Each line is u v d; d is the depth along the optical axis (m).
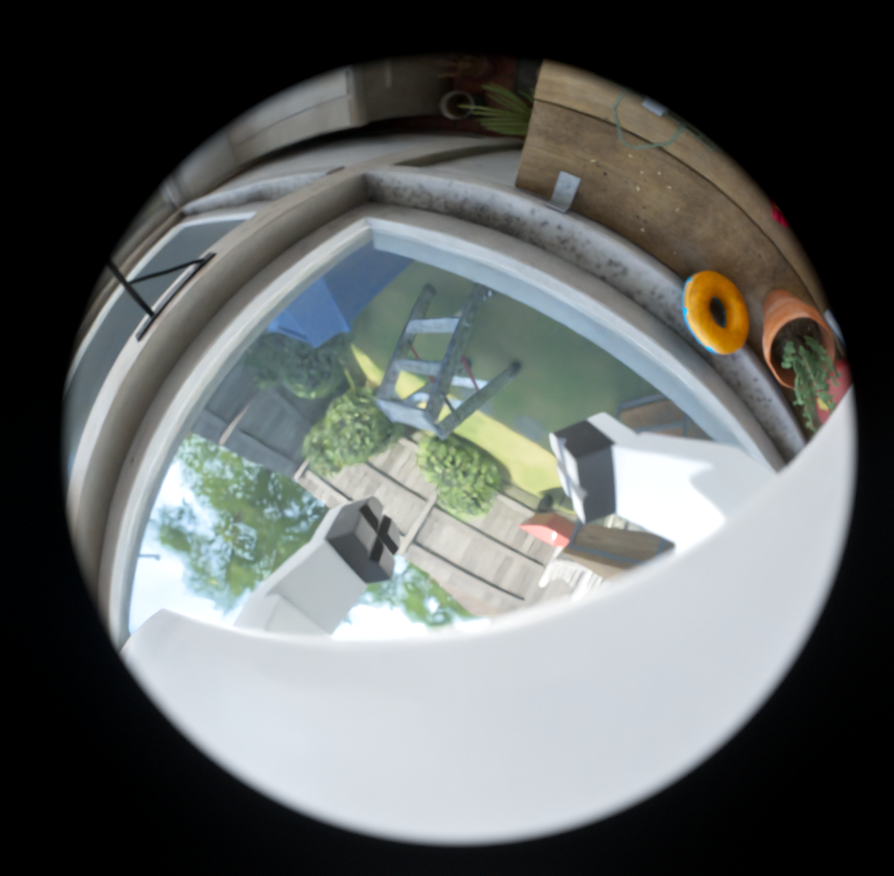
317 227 0.251
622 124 0.080
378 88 0.204
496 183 0.223
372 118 0.302
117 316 0.250
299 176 0.245
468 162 0.329
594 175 0.156
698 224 0.130
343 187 0.229
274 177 0.256
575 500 0.056
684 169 0.086
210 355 0.191
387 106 0.284
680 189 0.110
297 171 0.255
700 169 0.073
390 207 0.275
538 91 0.080
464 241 0.253
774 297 0.106
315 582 0.050
